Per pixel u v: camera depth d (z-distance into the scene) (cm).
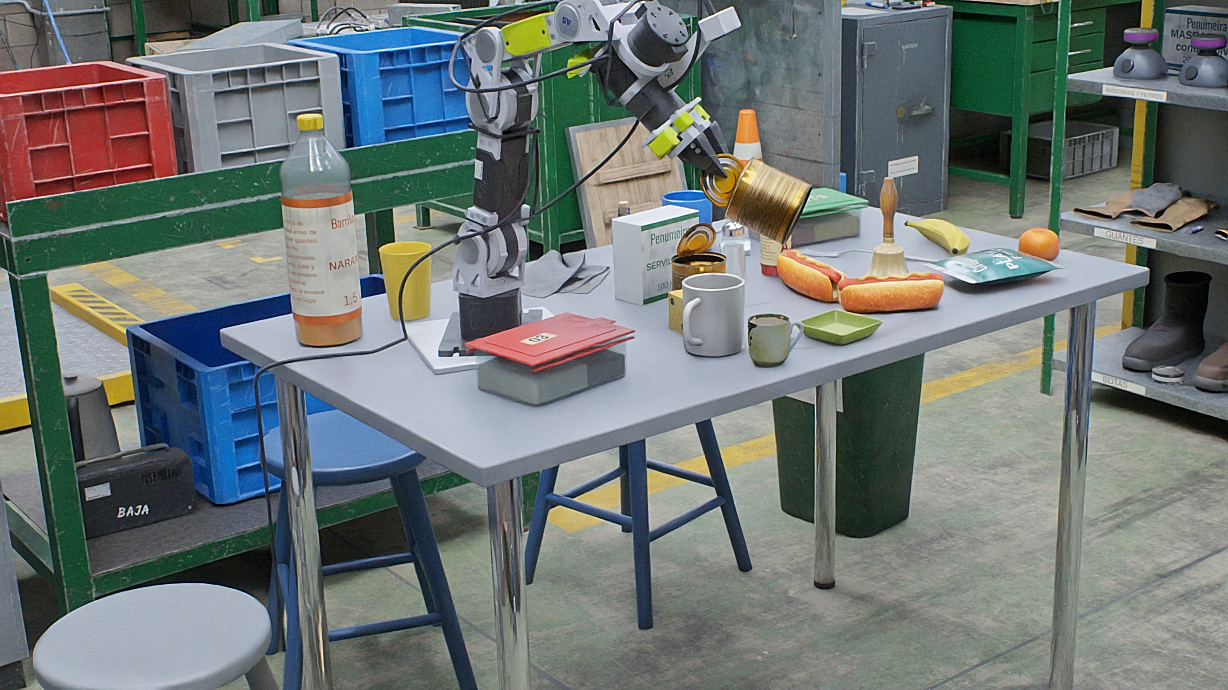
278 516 281.2
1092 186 634.4
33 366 269.2
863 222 279.3
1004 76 582.9
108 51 1020.4
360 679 283.2
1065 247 547.3
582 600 309.3
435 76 311.3
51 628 207.7
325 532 343.4
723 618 300.5
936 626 294.8
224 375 303.9
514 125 206.8
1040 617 296.8
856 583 312.4
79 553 281.5
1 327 481.8
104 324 470.6
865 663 282.8
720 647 289.9
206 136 284.7
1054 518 338.1
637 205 539.0
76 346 461.1
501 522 188.0
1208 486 351.4
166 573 293.0
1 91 289.5
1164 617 295.2
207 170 286.3
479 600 310.7
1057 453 372.2
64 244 267.7
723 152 193.2
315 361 215.4
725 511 314.6
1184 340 398.1
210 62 311.7
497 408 195.6
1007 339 453.9
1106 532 330.7
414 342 219.0
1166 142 412.0
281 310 350.8
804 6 516.1
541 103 521.6
